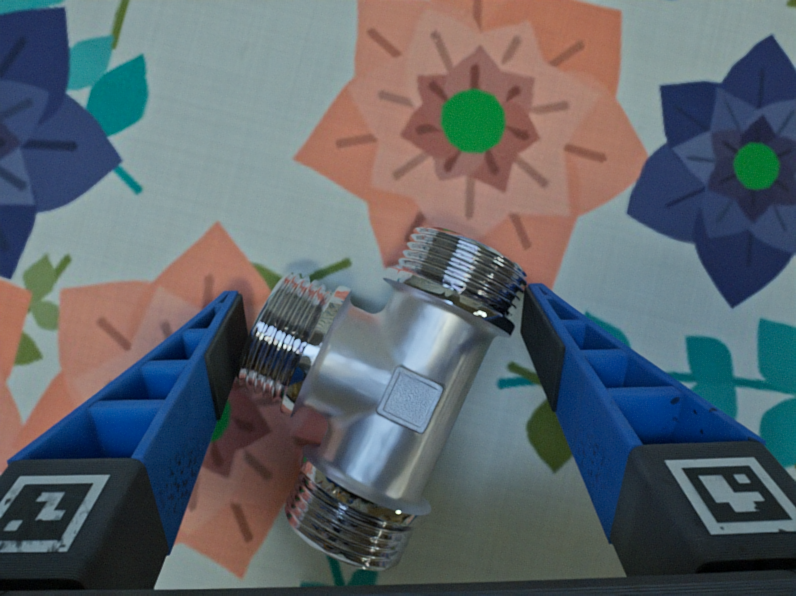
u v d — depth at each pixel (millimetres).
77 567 73
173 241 168
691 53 174
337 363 135
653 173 172
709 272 172
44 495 83
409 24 172
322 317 134
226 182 169
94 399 106
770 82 174
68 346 166
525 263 170
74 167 168
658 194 172
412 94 171
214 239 168
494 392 169
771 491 81
